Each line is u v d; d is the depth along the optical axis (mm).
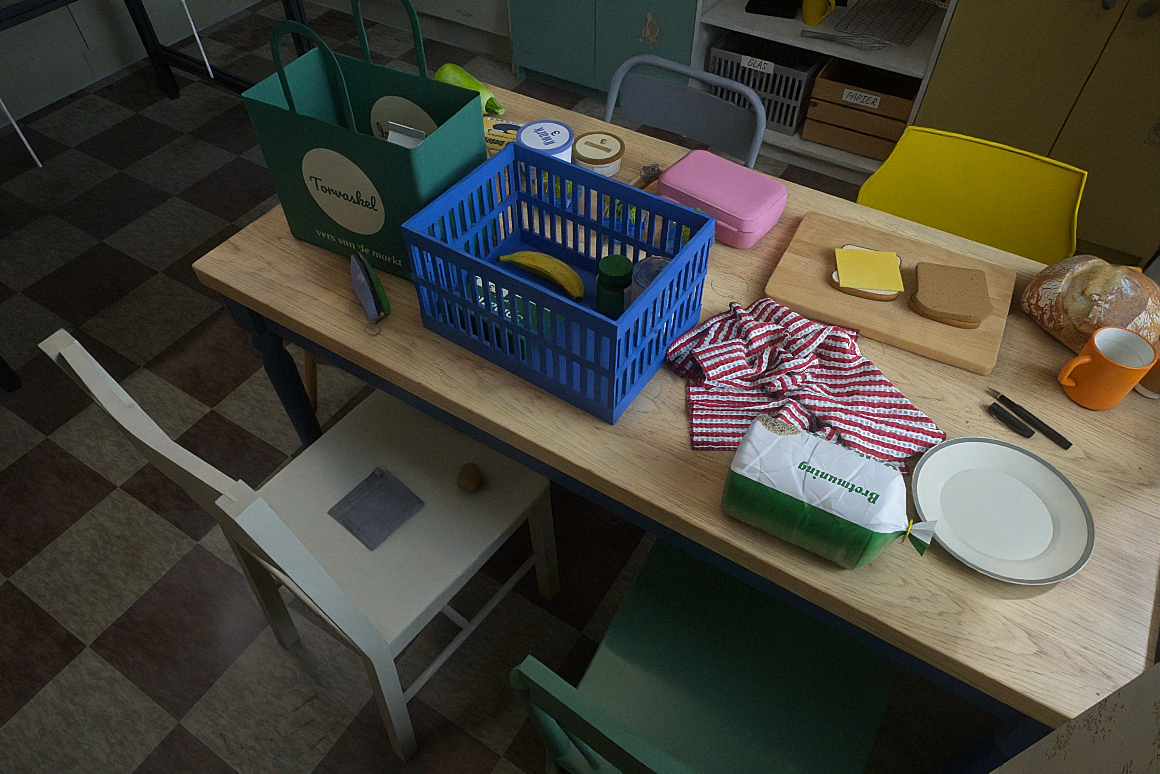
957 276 1221
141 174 2834
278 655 1654
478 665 1636
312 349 1383
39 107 3139
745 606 1236
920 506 979
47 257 2528
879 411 1089
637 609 1235
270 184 2785
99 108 3143
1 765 1515
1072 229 1469
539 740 1536
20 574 1784
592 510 1882
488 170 1181
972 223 1584
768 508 918
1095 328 1125
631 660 1181
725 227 1314
